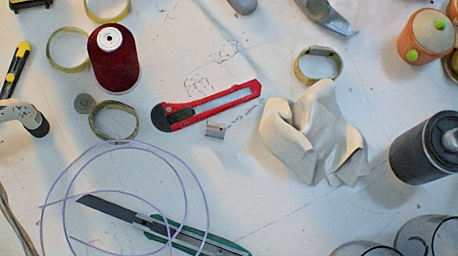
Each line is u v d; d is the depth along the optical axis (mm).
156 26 771
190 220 702
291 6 783
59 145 725
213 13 778
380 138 733
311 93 688
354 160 677
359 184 717
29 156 720
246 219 703
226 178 717
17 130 729
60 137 728
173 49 762
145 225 690
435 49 691
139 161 721
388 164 724
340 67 742
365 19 780
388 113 743
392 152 703
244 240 696
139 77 746
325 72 757
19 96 742
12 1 745
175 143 728
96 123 733
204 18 775
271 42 767
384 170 722
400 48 747
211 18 776
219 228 700
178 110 726
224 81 751
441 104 748
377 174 720
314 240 697
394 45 770
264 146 728
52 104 739
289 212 706
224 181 716
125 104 717
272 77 754
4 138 726
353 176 681
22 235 711
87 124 733
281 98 719
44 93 743
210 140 730
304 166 690
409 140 651
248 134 732
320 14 755
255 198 710
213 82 751
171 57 759
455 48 753
